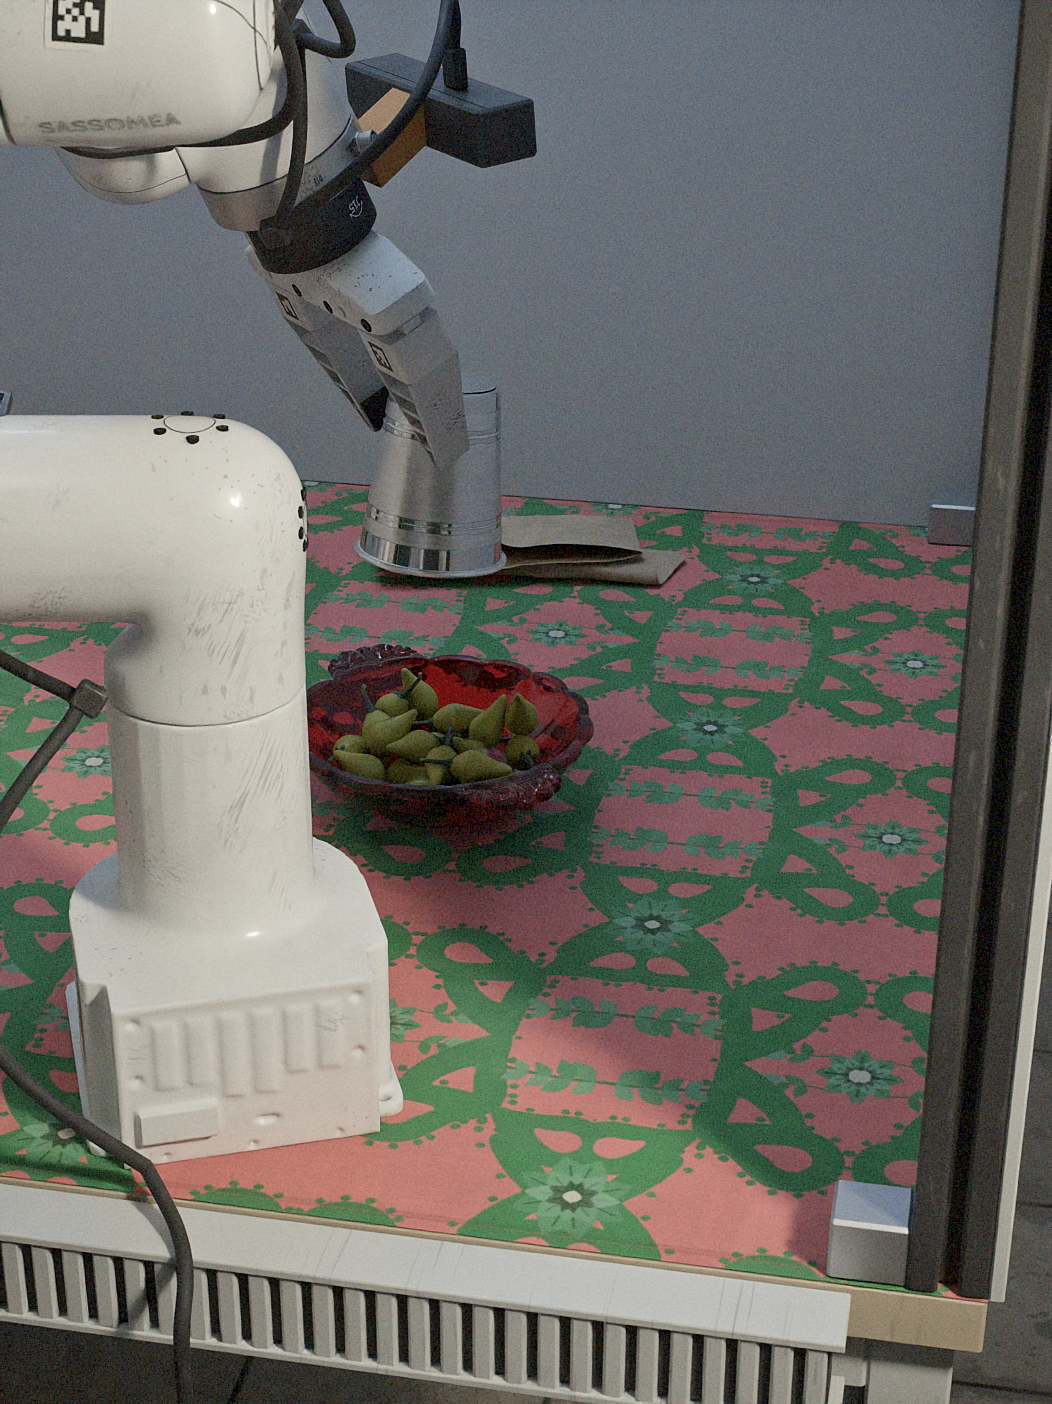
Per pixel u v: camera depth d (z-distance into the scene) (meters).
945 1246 0.903
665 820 1.234
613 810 1.243
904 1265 0.904
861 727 1.329
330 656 1.409
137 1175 0.969
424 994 1.088
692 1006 1.080
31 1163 0.976
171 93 0.795
